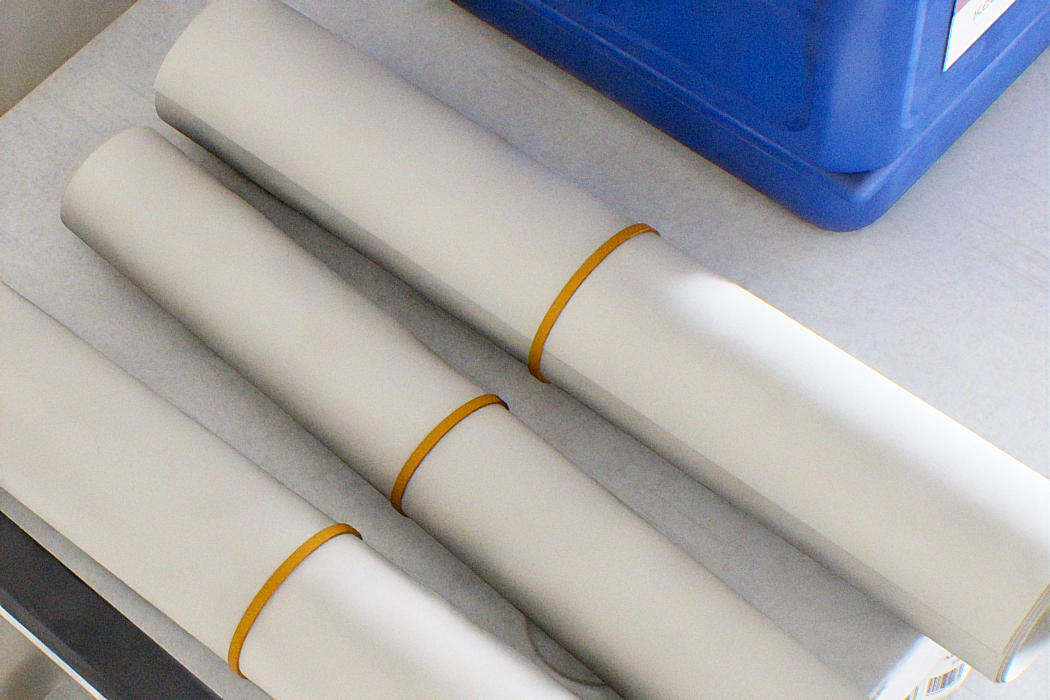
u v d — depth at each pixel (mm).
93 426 881
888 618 849
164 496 861
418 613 824
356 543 850
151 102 1024
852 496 820
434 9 1029
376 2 1036
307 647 825
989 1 871
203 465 867
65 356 903
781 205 934
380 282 957
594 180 969
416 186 913
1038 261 918
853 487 821
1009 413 885
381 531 898
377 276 959
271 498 859
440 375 884
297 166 939
